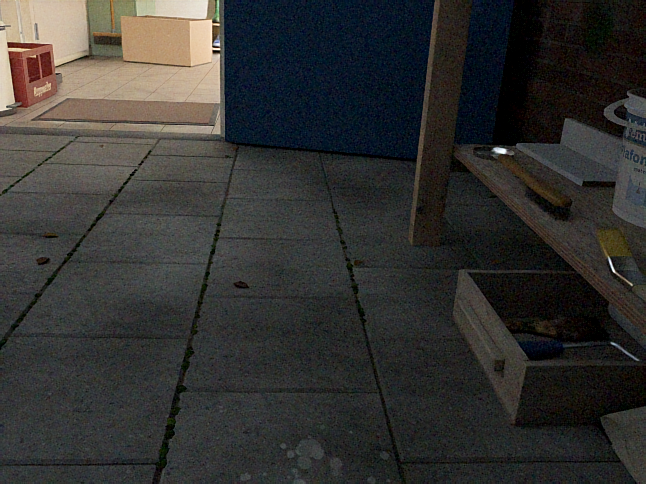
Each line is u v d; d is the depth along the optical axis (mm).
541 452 824
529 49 2139
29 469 749
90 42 4747
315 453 800
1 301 1129
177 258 1345
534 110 2086
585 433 865
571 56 1834
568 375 845
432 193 1432
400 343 1063
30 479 734
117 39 4747
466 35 1303
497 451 821
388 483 758
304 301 1189
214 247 1425
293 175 1989
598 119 1674
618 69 1582
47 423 828
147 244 1408
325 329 1095
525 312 1151
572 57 1828
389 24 2070
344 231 1546
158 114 2752
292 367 979
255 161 2124
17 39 3403
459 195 1878
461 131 2154
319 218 1626
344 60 2138
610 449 836
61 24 4098
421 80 2116
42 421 831
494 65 2058
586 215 993
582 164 1259
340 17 2089
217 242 1441
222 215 1625
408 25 2060
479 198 1860
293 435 830
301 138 2265
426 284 1286
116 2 4649
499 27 2013
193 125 2609
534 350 1007
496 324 938
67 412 850
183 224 1536
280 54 2169
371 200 1789
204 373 952
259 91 2230
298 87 2200
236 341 1042
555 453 823
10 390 889
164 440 811
